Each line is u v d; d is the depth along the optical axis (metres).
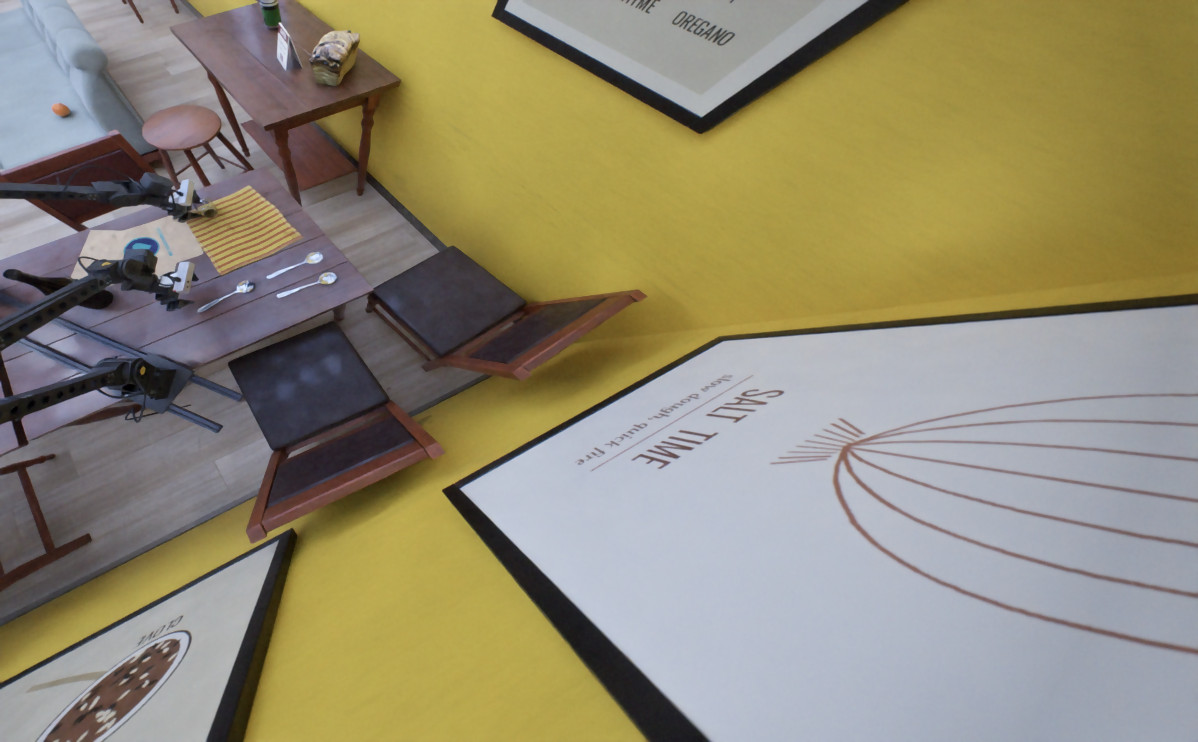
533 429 0.774
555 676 0.284
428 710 0.303
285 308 1.006
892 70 0.458
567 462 0.546
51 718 0.510
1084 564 0.200
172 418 1.559
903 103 0.466
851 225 0.574
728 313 0.826
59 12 1.514
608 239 0.973
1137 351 0.306
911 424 0.337
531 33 0.781
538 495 0.498
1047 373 0.324
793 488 0.328
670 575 0.302
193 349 0.961
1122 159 0.378
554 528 0.420
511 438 0.781
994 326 0.413
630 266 0.968
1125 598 0.182
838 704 0.191
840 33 0.459
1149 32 0.334
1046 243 0.443
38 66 2.082
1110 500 0.221
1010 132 0.419
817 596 0.241
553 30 0.743
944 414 0.332
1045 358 0.341
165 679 0.478
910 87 0.455
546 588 0.341
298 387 1.181
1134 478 0.226
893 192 0.518
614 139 0.797
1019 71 0.394
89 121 1.866
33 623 1.059
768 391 0.489
